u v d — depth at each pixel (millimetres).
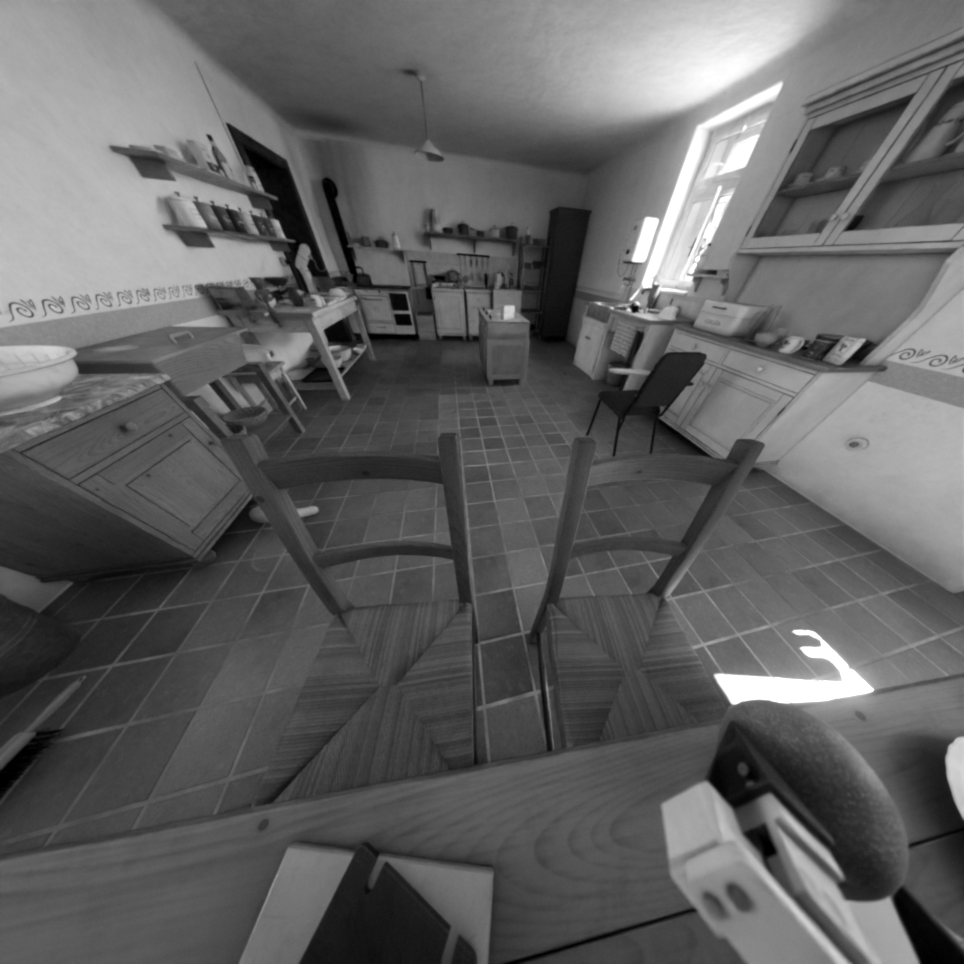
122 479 872
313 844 219
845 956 76
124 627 953
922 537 1317
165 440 1009
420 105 2423
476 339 4831
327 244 3743
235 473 1300
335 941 181
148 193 1491
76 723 760
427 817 235
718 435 1887
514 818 237
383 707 512
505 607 1083
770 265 1807
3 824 624
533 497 1609
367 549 557
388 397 2633
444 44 1719
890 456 1390
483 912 197
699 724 304
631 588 1179
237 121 2239
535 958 190
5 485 707
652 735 286
